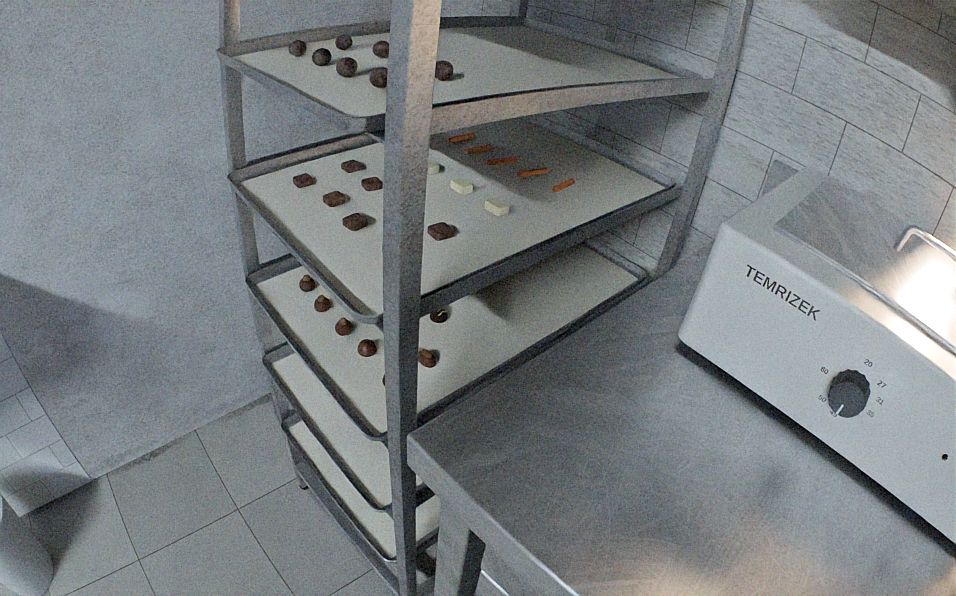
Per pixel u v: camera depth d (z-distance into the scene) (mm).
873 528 319
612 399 420
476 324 807
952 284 387
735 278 406
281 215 635
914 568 282
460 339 776
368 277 554
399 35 318
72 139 723
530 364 442
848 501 343
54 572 836
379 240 613
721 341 437
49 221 758
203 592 955
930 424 296
